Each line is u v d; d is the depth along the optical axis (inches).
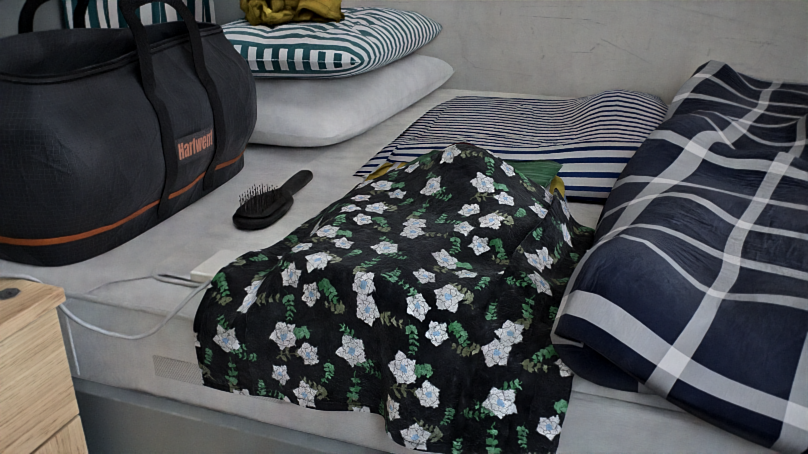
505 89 75.16
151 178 39.35
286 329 32.50
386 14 60.68
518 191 38.20
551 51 72.17
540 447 29.20
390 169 46.23
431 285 31.52
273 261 36.40
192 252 38.34
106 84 37.61
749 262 31.15
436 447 30.81
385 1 75.89
